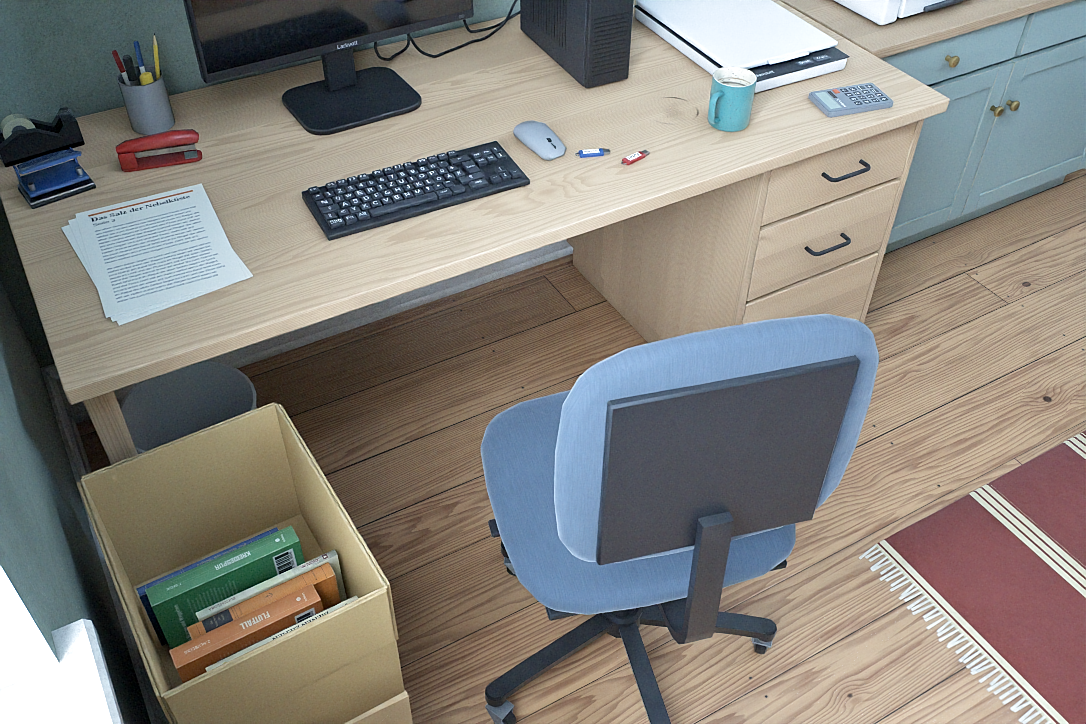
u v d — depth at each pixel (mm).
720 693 1884
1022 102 2688
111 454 1555
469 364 2527
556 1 2022
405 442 2333
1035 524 2172
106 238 1649
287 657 1301
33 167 1675
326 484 1465
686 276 2301
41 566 1103
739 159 1853
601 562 1285
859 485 2255
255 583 1544
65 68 1900
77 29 1869
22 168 1684
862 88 2027
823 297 2300
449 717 1843
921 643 1965
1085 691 1887
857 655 1945
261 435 1599
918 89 2054
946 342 2607
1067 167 3009
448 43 2180
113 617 1706
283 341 2538
